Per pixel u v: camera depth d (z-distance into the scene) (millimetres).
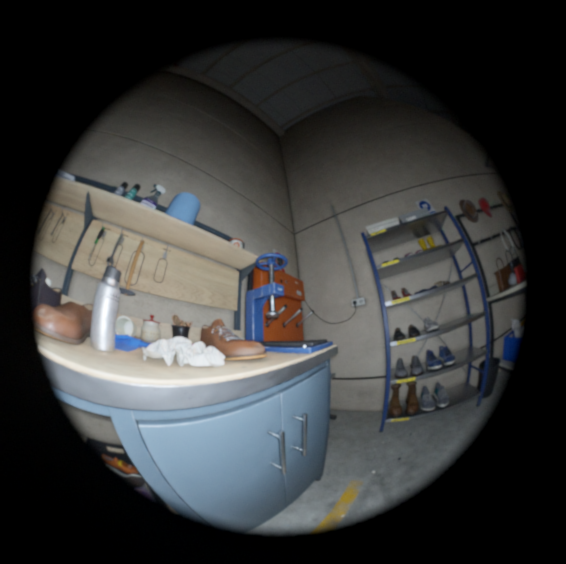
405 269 948
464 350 367
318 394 390
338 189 1734
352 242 1477
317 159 2198
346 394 1096
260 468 137
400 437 333
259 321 679
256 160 1880
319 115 2820
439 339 647
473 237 404
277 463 171
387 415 580
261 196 1677
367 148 1429
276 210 1889
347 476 204
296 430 263
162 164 627
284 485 131
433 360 520
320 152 2194
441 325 620
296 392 311
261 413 213
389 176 1185
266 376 220
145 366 123
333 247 1634
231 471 97
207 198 997
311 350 373
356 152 1582
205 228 909
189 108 721
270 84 1674
